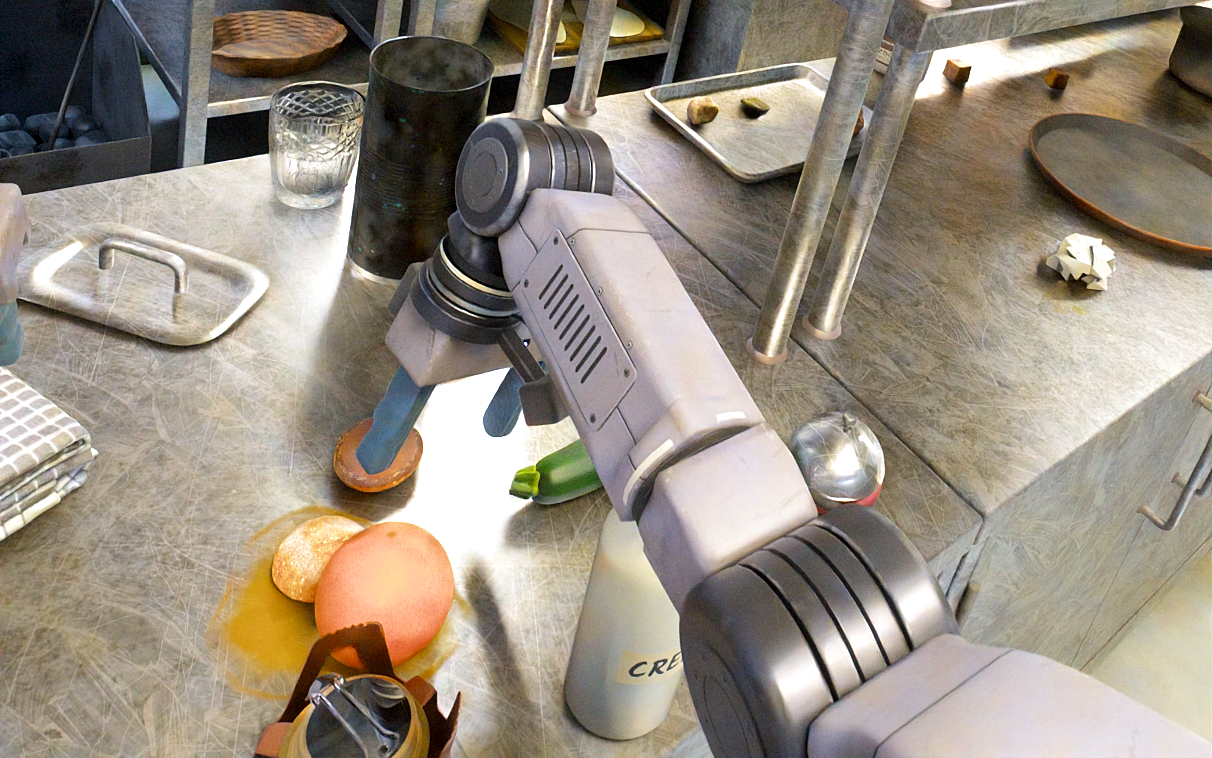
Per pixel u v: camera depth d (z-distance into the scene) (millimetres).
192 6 1950
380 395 825
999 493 901
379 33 2249
